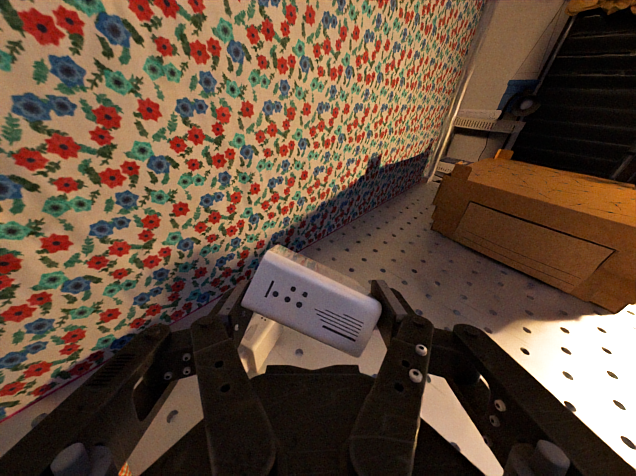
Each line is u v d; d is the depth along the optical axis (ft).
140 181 0.775
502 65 4.619
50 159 0.606
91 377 0.216
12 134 0.545
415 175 2.981
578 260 1.383
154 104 0.716
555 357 1.102
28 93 0.537
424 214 2.378
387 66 1.527
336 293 0.354
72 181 0.654
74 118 0.606
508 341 1.161
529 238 1.520
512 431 0.199
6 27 0.482
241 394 0.183
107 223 0.757
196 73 0.762
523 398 0.196
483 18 2.330
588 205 1.402
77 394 0.199
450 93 2.641
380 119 1.748
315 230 1.737
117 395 0.204
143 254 0.884
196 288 1.141
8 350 0.708
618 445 0.825
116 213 0.763
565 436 0.168
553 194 1.540
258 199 1.192
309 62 1.067
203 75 0.779
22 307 0.690
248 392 0.184
